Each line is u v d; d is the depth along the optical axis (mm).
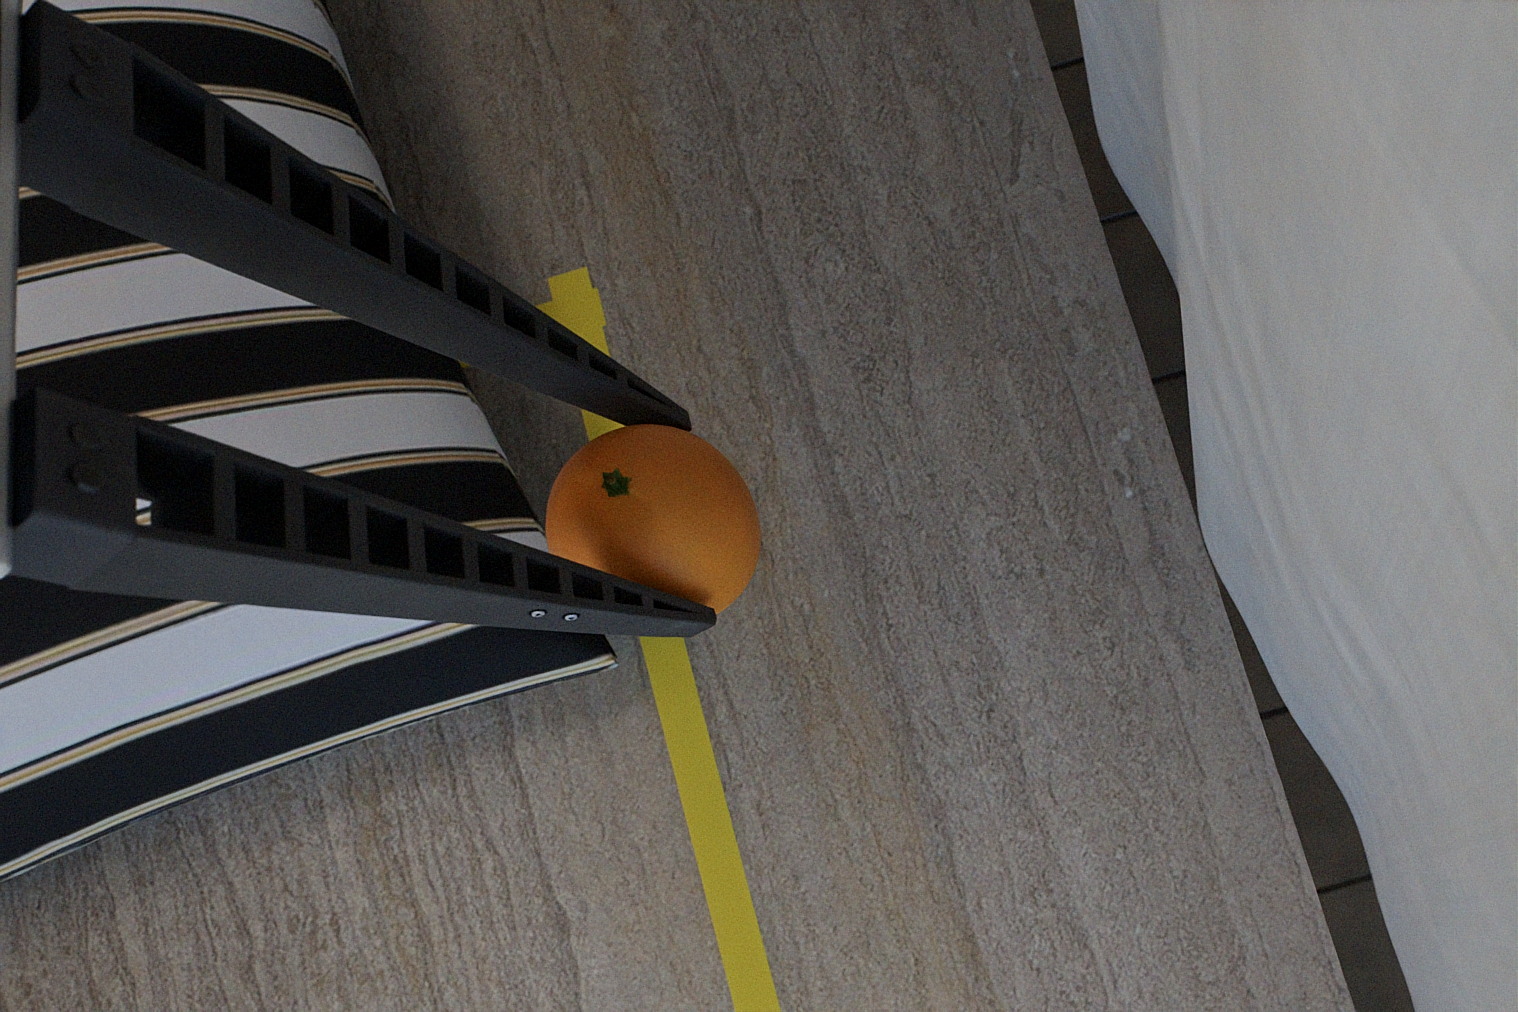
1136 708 565
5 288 187
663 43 607
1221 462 414
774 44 605
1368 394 208
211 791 511
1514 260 135
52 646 462
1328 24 150
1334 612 338
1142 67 434
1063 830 559
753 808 563
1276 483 325
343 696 494
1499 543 186
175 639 470
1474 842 292
